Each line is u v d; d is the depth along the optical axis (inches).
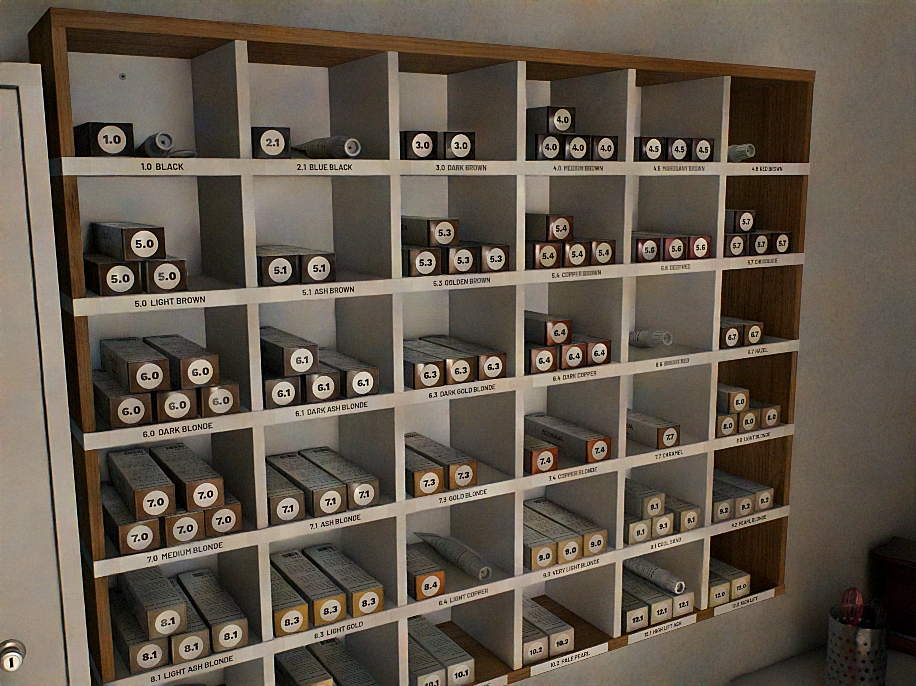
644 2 53.28
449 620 52.26
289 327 44.83
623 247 46.49
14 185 30.42
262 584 39.16
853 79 63.27
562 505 53.08
